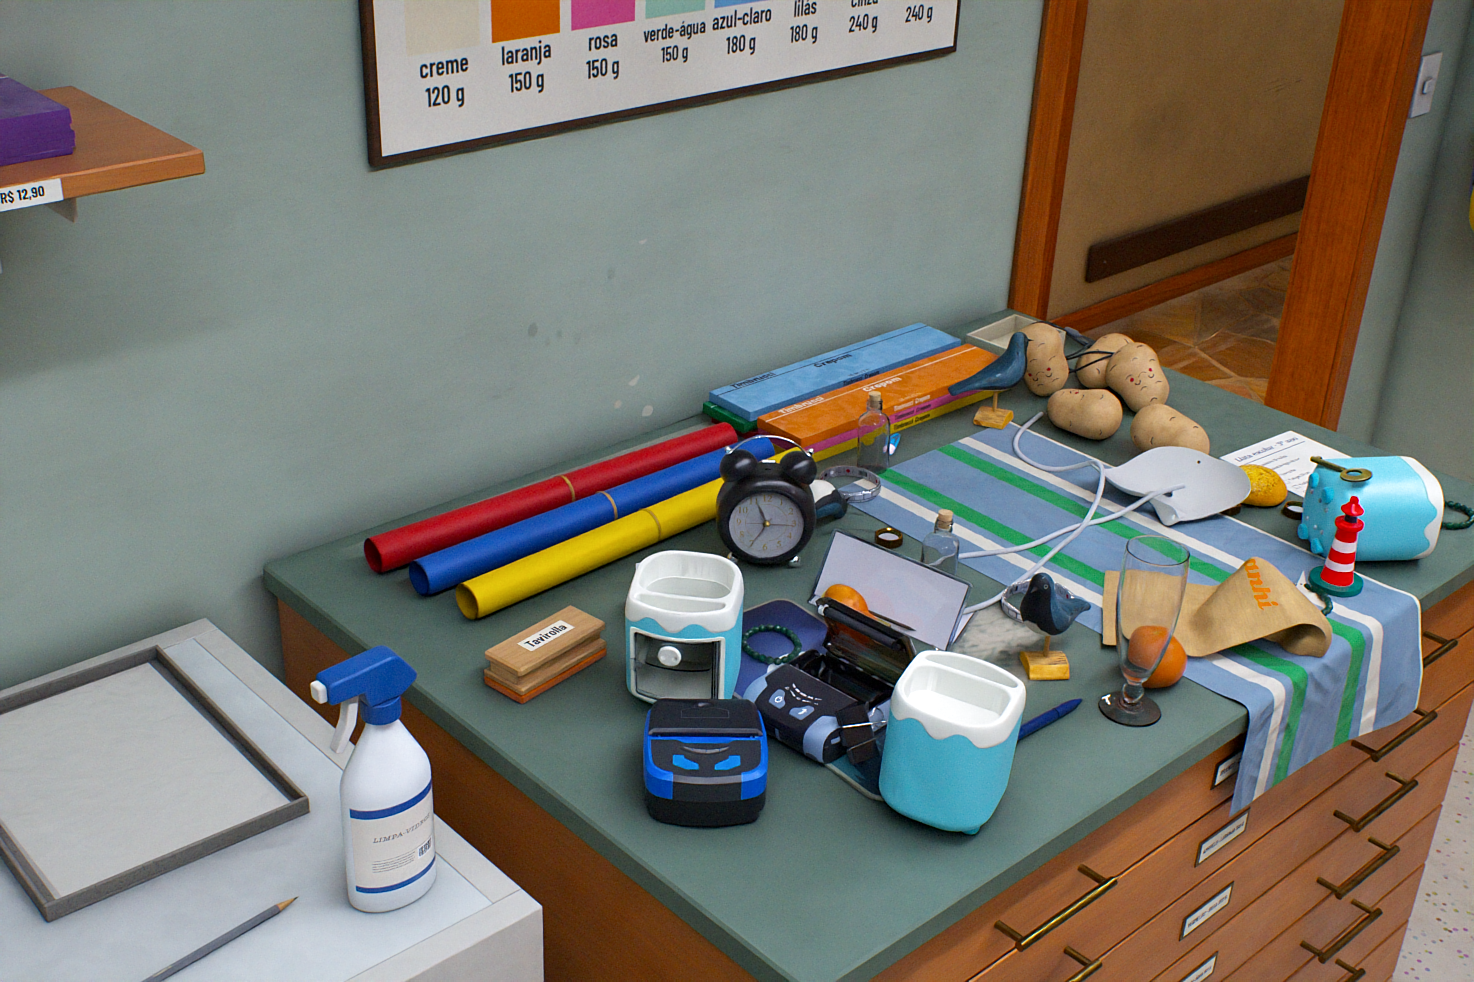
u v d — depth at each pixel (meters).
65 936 1.416
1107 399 2.205
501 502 1.941
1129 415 2.312
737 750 1.521
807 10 2.136
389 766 1.398
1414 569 1.968
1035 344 2.296
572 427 2.146
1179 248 5.264
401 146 1.809
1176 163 5.116
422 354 1.945
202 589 1.862
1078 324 5.059
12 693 1.715
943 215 2.490
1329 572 1.910
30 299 1.611
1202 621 1.819
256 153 1.712
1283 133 5.474
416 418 1.973
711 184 2.152
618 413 2.191
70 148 1.364
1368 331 3.596
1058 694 1.714
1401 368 3.711
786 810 1.534
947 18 2.318
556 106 1.927
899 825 1.522
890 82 2.307
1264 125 5.377
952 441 2.219
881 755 1.607
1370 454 2.234
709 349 2.261
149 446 1.753
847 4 2.179
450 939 1.430
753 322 2.300
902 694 1.468
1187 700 1.714
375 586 1.846
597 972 1.612
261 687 1.741
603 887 1.557
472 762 1.676
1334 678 1.814
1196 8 4.886
